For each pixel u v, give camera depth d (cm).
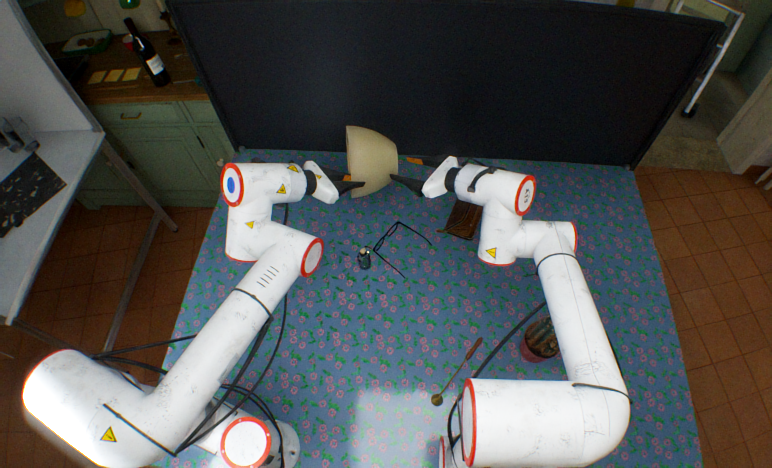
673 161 254.1
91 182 214.1
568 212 141.2
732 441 168.0
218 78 128.6
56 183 147.3
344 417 108.0
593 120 133.8
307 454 103.3
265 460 84.6
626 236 136.1
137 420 50.3
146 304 206.5
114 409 50.1
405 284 127.8
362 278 129.0
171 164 199.2
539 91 125.6
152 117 170.0
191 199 225.1
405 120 140.2
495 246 80.5
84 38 178.4
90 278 214.3
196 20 110.3
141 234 228.7
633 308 122.8
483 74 121.9
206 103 163.0
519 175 75.7
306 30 112.5
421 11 105.8
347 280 128.7
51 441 169.8
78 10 149.2
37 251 132.1
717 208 235.0
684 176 247.7
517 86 124.7
